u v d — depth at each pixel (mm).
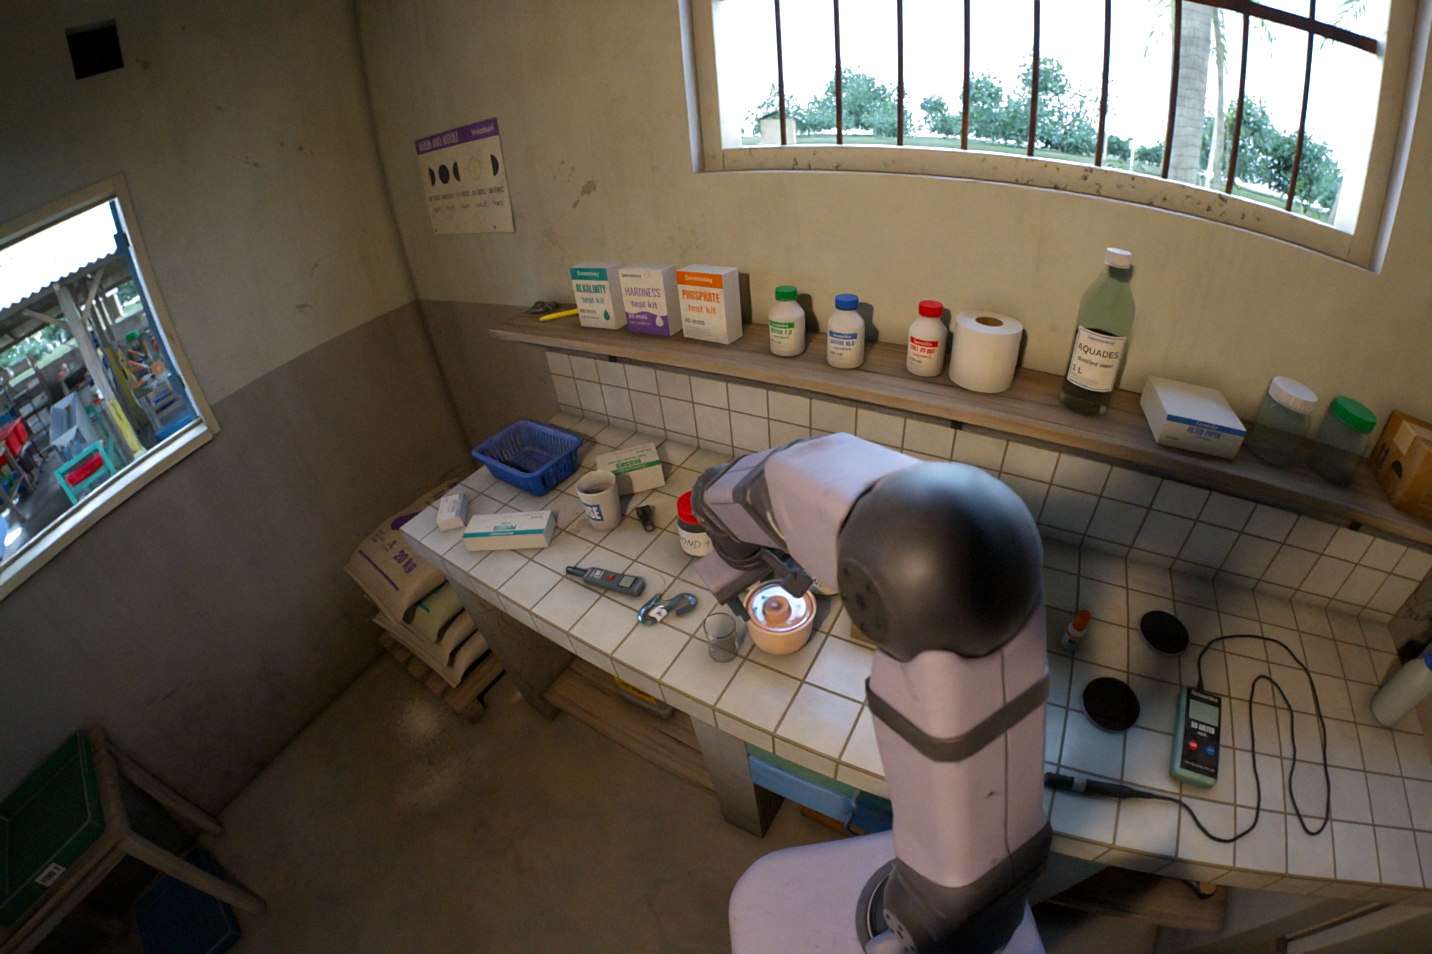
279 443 1295
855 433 1080
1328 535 653
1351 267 466
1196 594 810
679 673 795
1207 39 2450
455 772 1393
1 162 365
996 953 287
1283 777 488
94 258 1770
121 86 555
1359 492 497
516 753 1466
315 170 1164
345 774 1329
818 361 886
